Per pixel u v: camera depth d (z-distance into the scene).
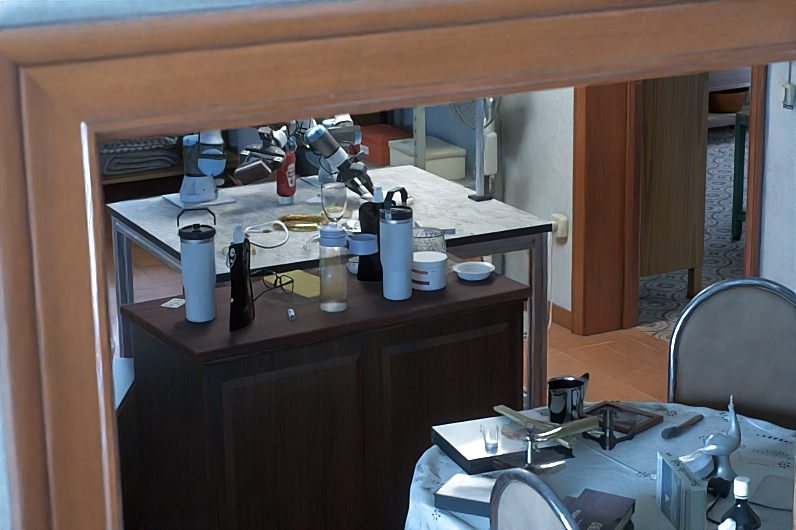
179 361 4.466
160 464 4.685
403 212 4.645
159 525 4.759
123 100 1.095
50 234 1.087
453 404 4.769
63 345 1.110
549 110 7.108
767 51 1.329
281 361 4.464
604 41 1.256
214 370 4.369
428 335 4.682
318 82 1.157
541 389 5.761
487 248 5.550
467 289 4.796
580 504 3.517
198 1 1.116
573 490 3.722
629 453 3.912
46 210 1.082
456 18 1.185
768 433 4.015
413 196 5.985
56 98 1.073
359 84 1.172
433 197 5.966
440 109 7.888
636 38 1.268
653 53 1.281
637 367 6.741
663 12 1.266
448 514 3.607
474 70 1.212
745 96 10.580
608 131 6.932
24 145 1.066
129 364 5.408
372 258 4.868
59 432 1.118
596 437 3.955
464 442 3.893
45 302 1.092
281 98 1.148
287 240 5.457
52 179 1.082
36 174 1.071
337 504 4.643
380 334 4.602
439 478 3.796
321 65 1.152
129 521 5.262
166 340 4.466
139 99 1.100
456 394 4.767
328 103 1.163
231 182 9.152
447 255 5.125
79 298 1.111
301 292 4.787
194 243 4.488
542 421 3.961
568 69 1.247
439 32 1.182
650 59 1.280
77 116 1.084
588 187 6.947
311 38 1.140
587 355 6.885
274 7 1.120
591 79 1.273
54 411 1.111
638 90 6.957
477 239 5.500
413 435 4.722
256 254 5.317
